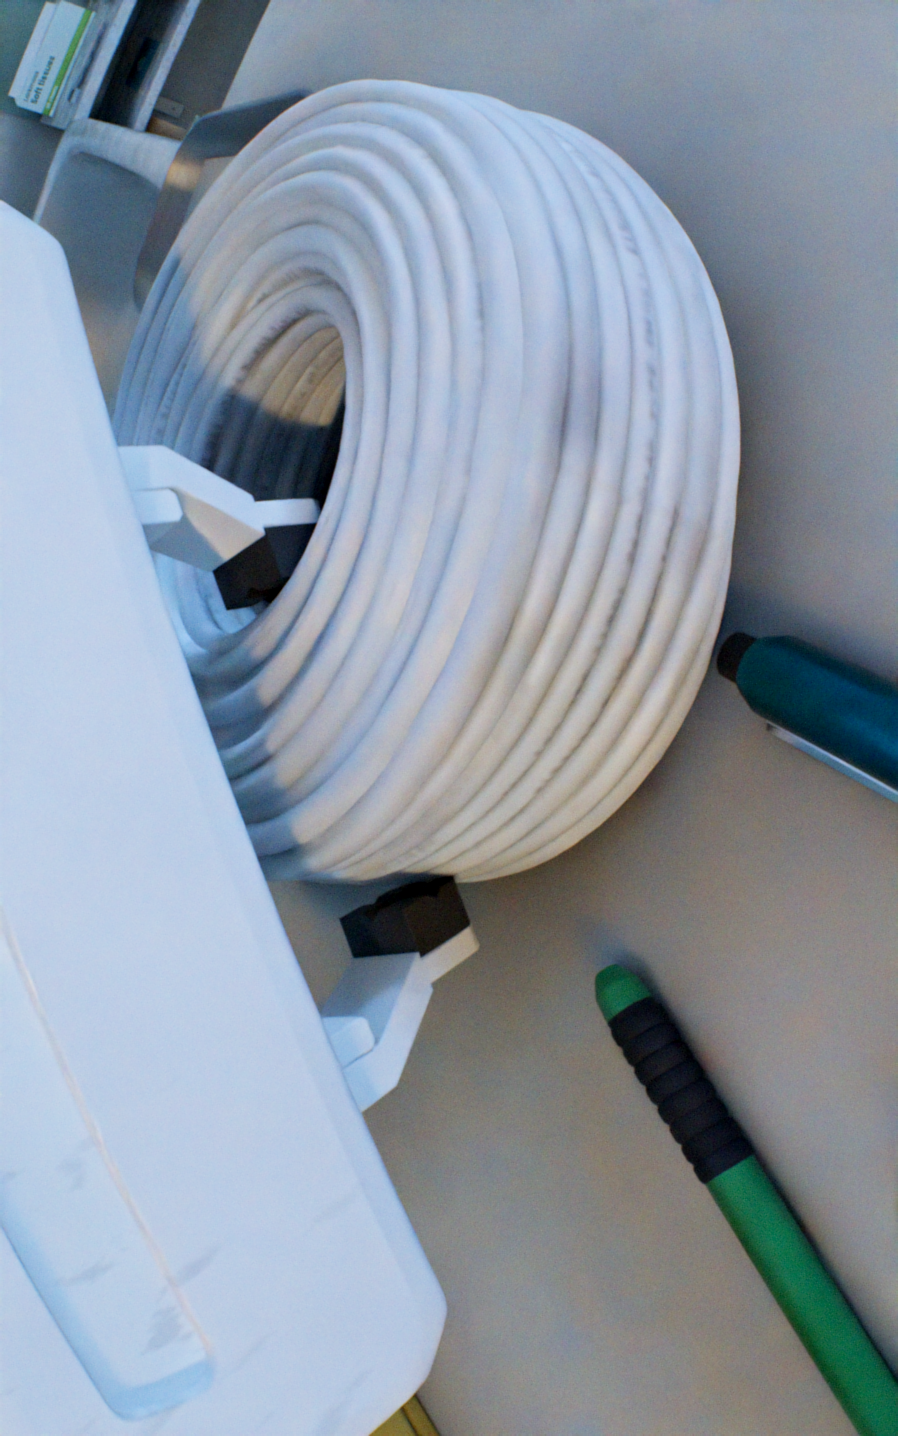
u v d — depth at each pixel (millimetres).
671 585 129
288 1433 95
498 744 130
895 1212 114
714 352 126
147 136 514
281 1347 100
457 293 119
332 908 233
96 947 101
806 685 121
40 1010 94
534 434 112
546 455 113
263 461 210
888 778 113
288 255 164
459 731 123
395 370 125
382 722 126
